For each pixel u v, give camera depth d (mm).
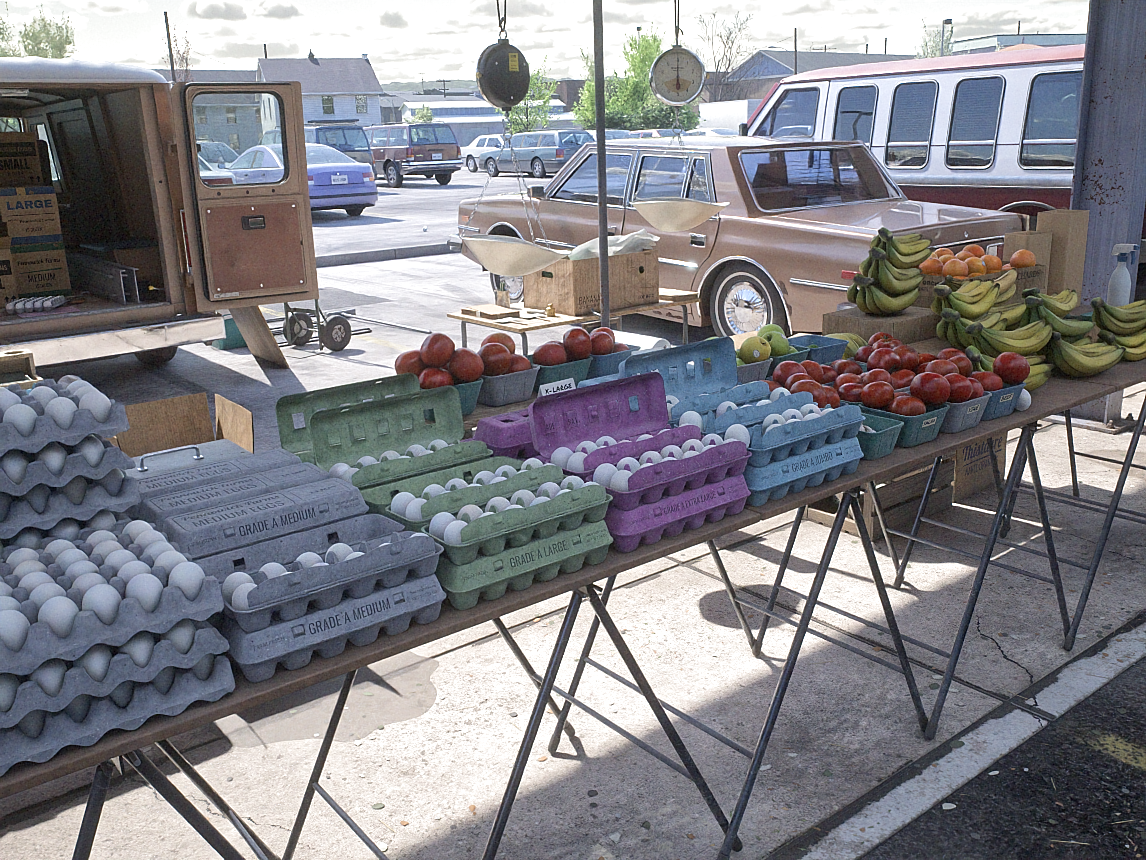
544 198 7705
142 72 5746
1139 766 2285
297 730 2536
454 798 2257
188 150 5745
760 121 9662
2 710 1111
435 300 9317
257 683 1295
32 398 1449
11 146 6478
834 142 6949
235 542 1463
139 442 3062
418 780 2325
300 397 1921
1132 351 2825
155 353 6116
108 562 1282
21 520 1371
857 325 2929
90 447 1407
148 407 3081
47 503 1405
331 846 2116
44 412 1405
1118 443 4558
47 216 6264
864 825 2123
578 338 2326
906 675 2334
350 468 1717
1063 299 3027
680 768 1978
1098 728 2432
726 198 6371
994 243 6210
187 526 1447
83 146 7699
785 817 2157
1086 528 3624
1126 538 3526
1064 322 2739
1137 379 2657
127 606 1181
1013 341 2566
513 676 2760
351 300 9489
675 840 2099
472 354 2151
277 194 6044
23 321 5574
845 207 6498
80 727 1175
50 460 1376
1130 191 4484
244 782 2339
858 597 3153
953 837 2078
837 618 3023
